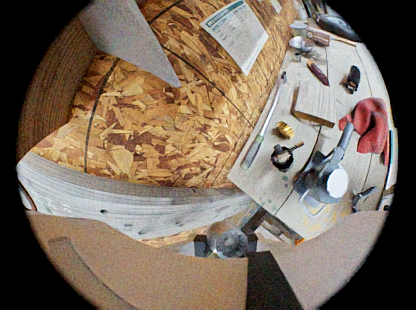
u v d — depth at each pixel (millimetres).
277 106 319
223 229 62
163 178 266
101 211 133
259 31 191
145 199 198
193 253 59
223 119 296
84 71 60
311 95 200
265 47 246
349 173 113
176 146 249
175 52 144
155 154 225
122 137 166
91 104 102
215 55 188
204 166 338
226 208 478
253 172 337
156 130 204
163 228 267
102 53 68
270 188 284
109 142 152
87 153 125
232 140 362
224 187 486
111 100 125
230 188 513
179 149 257
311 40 149
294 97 274
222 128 310
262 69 291
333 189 70
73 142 97
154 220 228
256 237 60
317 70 182
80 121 97
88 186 114
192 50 158
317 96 185
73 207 80
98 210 123
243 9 116
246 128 381
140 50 69
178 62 160
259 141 326
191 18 107
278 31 226
